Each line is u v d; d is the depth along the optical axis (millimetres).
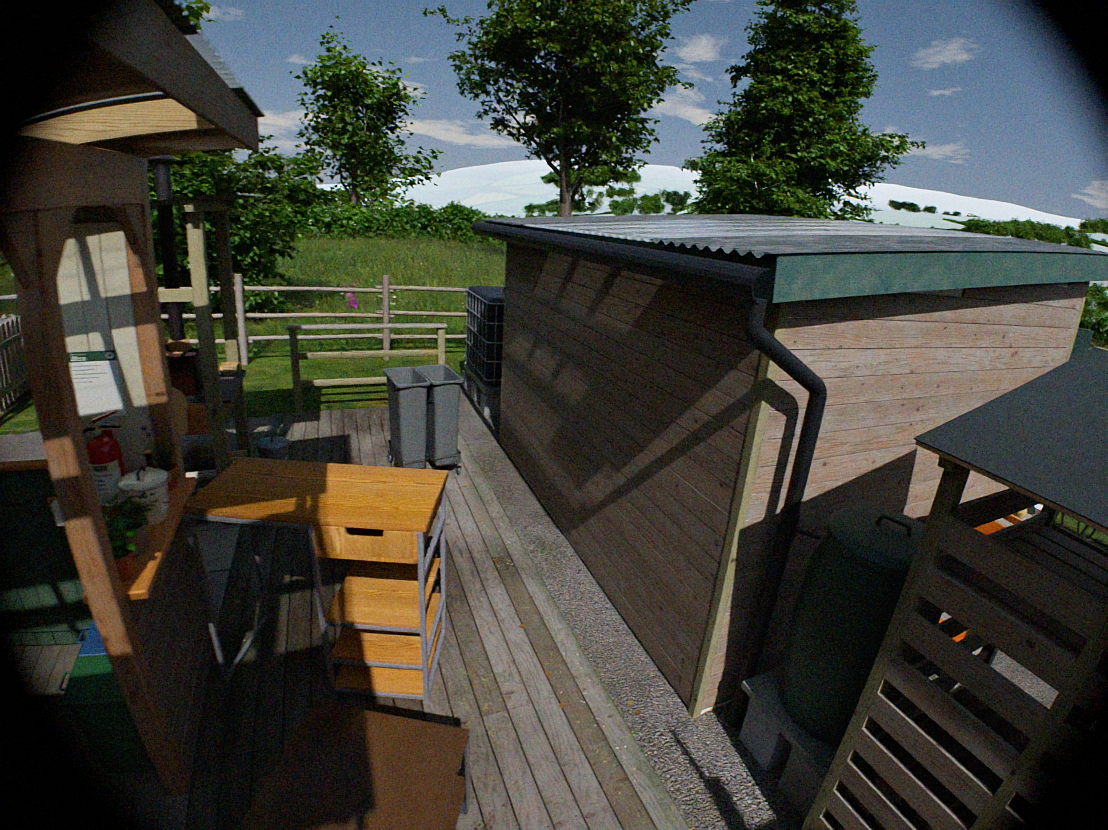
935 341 2310
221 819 1785
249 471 2431
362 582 2545
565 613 3157
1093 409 1336
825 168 11141
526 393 4537
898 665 1511
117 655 1582
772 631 2519
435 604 2767
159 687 1800
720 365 2196
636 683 2694
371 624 2307
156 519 2002
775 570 2151
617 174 22457
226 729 2193
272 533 3636
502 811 2000
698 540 2403
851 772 1663
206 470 3809
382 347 8541
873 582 1754
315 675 2542
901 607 1504
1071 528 4482
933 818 1364
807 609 1973
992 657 1970
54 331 1271
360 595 2457
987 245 2413
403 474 2545
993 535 1600
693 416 2385
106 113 1377
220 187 8635
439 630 2861
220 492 2228
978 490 2947
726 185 12269
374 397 6424
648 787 2146
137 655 1640
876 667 1584
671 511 2593
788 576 2423
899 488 2566
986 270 2121
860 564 1789
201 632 2455
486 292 6209
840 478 2336
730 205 11411
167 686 1885
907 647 1587
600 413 3249
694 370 2360
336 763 1682
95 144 1853
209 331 3236
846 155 11643
